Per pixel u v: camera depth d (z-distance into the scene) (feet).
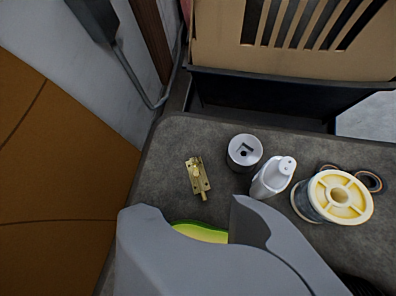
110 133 2.049
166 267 0.284
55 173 1.546
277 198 0.969
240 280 0.274
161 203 0.990
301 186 0.870
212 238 0.784
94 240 2.089
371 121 3.398
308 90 1.522
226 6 1.103
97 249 2.162
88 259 2.066
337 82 1.370
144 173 1.044
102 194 2.078
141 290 0.290
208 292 0.254
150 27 2.510
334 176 0.787
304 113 1.887
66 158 1.609
